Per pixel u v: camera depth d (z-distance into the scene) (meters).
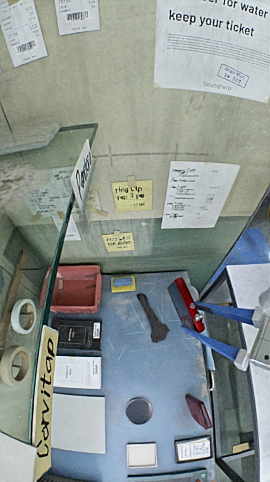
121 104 0.259
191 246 0.597
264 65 0.190
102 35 0.173
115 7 0.141
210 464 0.319
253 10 0.125
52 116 0.264
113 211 0.458
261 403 0.499
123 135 0.304
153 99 0.254
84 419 0.412
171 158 0.344
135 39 0.180
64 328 0.574
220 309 0.249
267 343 0.174
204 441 0.364
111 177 0.377
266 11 0.121
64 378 0.478
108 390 0.474
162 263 0.681
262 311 0.205
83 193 0.163
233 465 0.681
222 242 0.586
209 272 0.766
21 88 0.217
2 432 0.052
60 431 0.384
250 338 0.661
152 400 0.454
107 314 0.623
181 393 0.462
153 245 0.584
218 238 0.567
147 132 0.301
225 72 0.211
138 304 0.643
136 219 0.485
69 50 0.185
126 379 0.495
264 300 0.716
